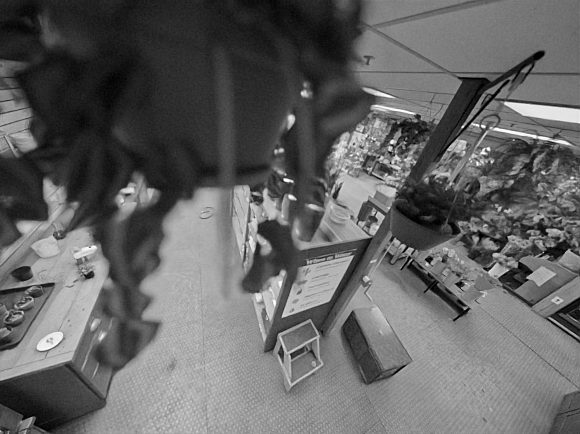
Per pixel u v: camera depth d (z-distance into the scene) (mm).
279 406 1730
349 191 6712
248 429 1574
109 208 143
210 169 201
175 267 2693
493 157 5616
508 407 2121
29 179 147
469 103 1015
